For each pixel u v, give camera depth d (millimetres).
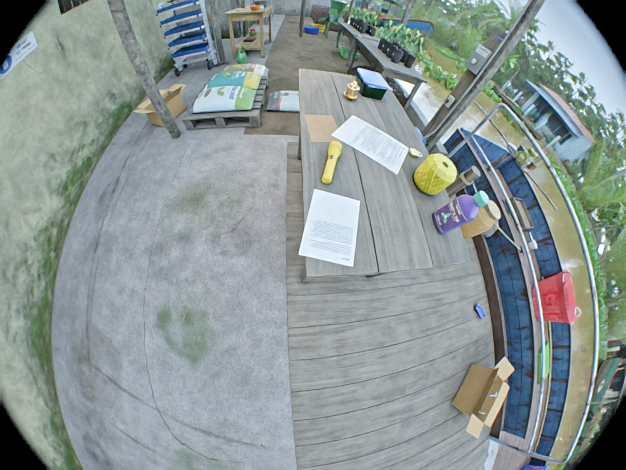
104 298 807
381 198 523
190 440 598
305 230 446
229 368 836
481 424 614
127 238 993
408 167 604
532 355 734
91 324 710
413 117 1986
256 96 1558
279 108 1656
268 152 1449
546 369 913
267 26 3525
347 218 478
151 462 424
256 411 760
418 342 1027
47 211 642
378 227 481
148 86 859
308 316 1012
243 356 875
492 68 754
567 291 1008
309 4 4573
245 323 948
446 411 832
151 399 651
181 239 1066
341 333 998
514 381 807
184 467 486
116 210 1047
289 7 4654
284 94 1653
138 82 1434
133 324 805
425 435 755
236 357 867
